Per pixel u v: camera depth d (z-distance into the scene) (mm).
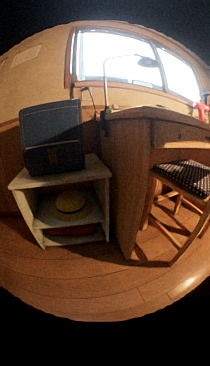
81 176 497
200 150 731
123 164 488
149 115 260
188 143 336
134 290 340
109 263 550
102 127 596
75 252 632
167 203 1018
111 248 658
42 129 443
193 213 800
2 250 494
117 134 502
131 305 224
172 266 422
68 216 633
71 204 643
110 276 460
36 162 484
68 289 361
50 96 655
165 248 576
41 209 709
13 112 618
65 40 436
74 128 474
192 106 890
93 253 627
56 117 440
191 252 453
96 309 219
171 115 272
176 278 315
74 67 650
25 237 696
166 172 516
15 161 744
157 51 609
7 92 532
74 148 504
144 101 801
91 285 403
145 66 547
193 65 632
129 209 476
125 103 783
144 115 259
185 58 584
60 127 459
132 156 400
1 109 571
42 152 477
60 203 650
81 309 211
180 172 484
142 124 305
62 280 419
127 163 448
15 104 600
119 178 556
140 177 364
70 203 643
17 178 506
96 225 807
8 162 730
